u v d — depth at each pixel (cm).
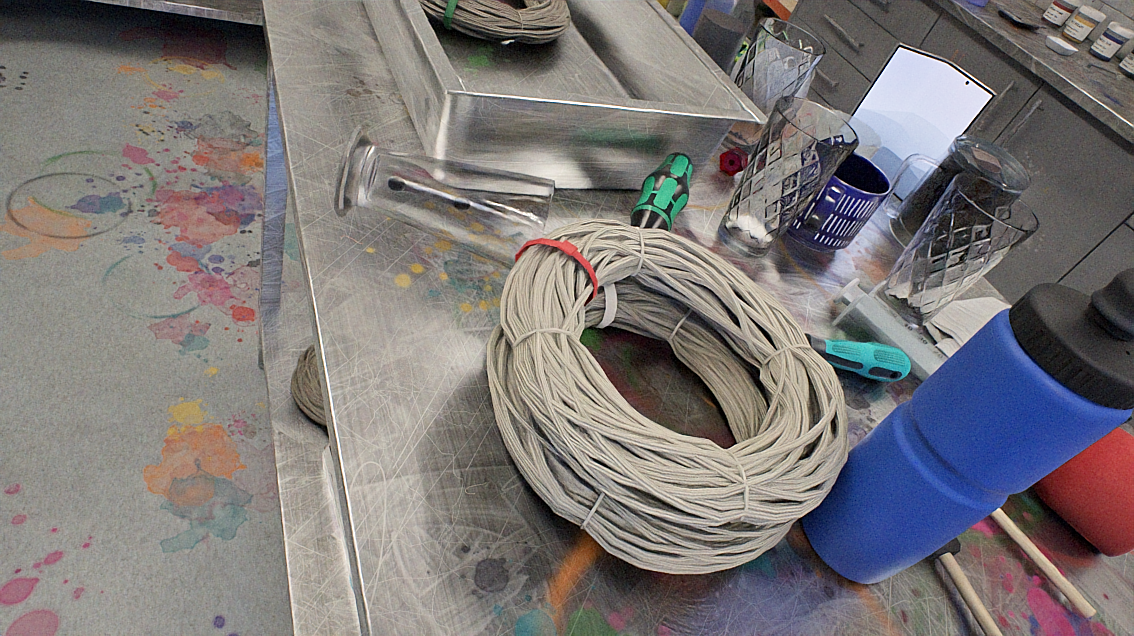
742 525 40.8
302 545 105.3
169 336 146.1
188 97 203.2
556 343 40.1
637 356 53.3
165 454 128.6
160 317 148.6
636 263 49.3
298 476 112.6
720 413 51.9
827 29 242.8
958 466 36.5
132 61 206.4
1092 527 52.1
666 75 77.2
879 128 87.7
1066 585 49.4
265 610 115.9
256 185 186.6
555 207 63.6
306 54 68.1
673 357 54.6
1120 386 31.1
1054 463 34.8
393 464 40.3
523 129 58.4
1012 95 188.7
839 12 238.1
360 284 49.3
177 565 116.3
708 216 71.3
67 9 213.8
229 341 150.0
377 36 73.8
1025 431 33.8
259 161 193.8
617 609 38.6
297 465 113.9
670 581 40.8
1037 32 205.4
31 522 113.8
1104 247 170.6
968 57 199.0
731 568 42.8
